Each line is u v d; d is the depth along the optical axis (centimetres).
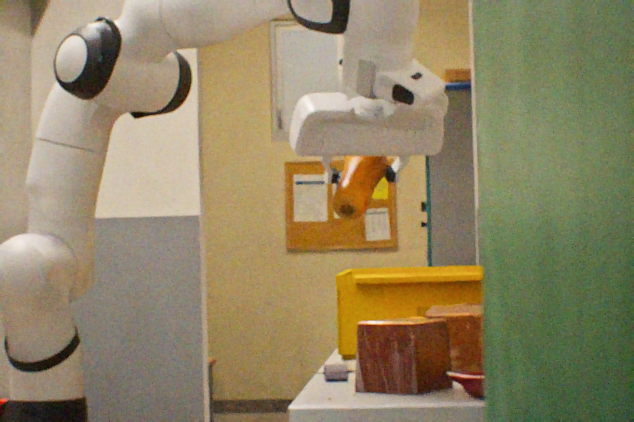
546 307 37.7
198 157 559.9
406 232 932.5
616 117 28.2
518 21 41.5
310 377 934.1
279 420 892.7
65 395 213.7
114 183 562.0
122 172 561.9
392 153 192.2
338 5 181.0
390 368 182.3
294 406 170.8
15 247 207.0
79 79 203.2
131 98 208.9
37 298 207.7
